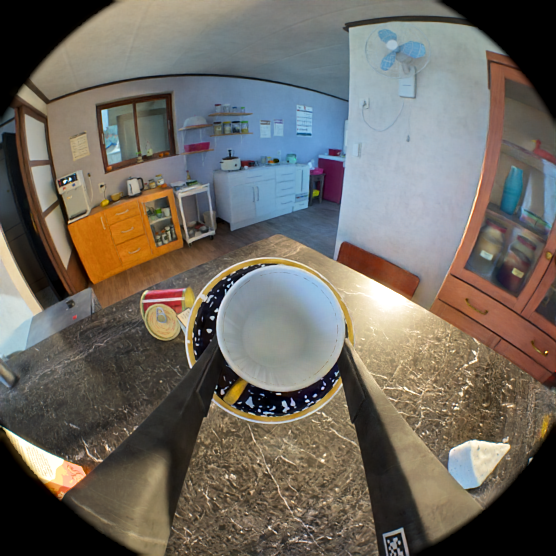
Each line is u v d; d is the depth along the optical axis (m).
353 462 0.246
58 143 1.278
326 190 4.118
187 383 0.070
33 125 0.757
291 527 0.161
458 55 0.495
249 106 2.637
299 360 0.127
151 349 0.428
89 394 0.304
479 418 0.247
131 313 0.517
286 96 2.897
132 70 1.240
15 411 0.178
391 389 0.351
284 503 0.196
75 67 0.665
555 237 0.358
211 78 2.067
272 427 0.308
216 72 1.960
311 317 0.132
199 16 0.674
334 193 4.001
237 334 0.126
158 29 0.696
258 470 0.243
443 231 1.123
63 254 1.442
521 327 0.566
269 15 0.767
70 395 0.285
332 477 0.229
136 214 2.033
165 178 2.435
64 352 0.372
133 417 0.291
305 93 3.071
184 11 0.574
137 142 2.058
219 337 0.094
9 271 0.503
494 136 0.446
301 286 0.122
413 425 0.281
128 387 0.341
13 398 0.201
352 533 0.140
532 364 0.507
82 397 0.292
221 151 2.761
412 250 1.355
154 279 2.103
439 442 0.239
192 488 0.205
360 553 0.105
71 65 0.603
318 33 1.012
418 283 1.338
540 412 0.174
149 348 0.430
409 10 0.435
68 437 0.207
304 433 0.297
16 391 0.221
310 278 0.113
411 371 0.378
